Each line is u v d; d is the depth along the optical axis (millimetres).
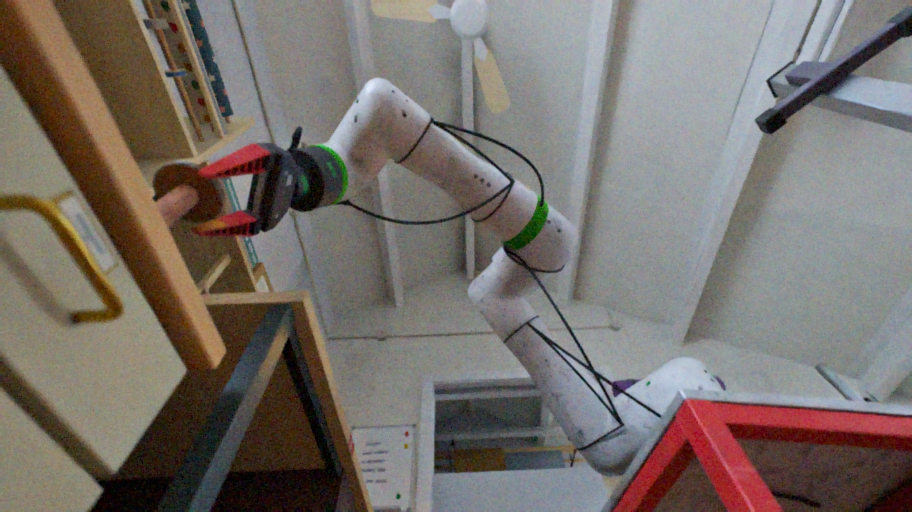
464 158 755
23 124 272
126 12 820
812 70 1036
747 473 405
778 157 2023
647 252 2595
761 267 2313
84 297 308
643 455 548
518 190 800
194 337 415
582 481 2284
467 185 767
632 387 831
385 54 2277
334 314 2922
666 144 2233
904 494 595
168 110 922
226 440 420
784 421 470
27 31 266
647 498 543
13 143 266
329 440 766
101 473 326
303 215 2396
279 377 686
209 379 683
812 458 556
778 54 1712
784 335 2442
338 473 813
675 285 2614
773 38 1826
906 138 1787
